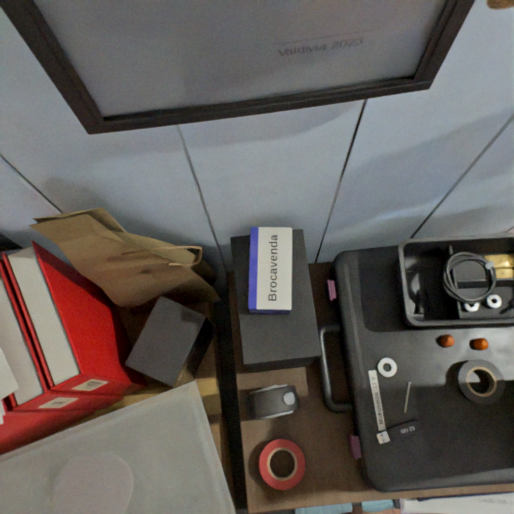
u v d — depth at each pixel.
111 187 0.551
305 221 0.730
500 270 0.795
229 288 0.861
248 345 0.675
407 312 0.729
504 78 0.458
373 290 0.796
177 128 0.460
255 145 0.504
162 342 0.741
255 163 0.540
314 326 0.680
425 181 0.651
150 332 0.745
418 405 0.755
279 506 0.780
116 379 0.694
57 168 0.499
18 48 0.348
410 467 0.735
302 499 0.782
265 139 0.495
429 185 0.666
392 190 0.664
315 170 0.575
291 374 0.825
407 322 0.758
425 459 0.738
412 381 0.763
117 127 0.408
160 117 0.403
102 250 0.601
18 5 0.289
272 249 0.671
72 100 0.370
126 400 0.859
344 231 0.798
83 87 0.359
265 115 0.456
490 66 0.438
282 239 0.674
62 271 0.673
